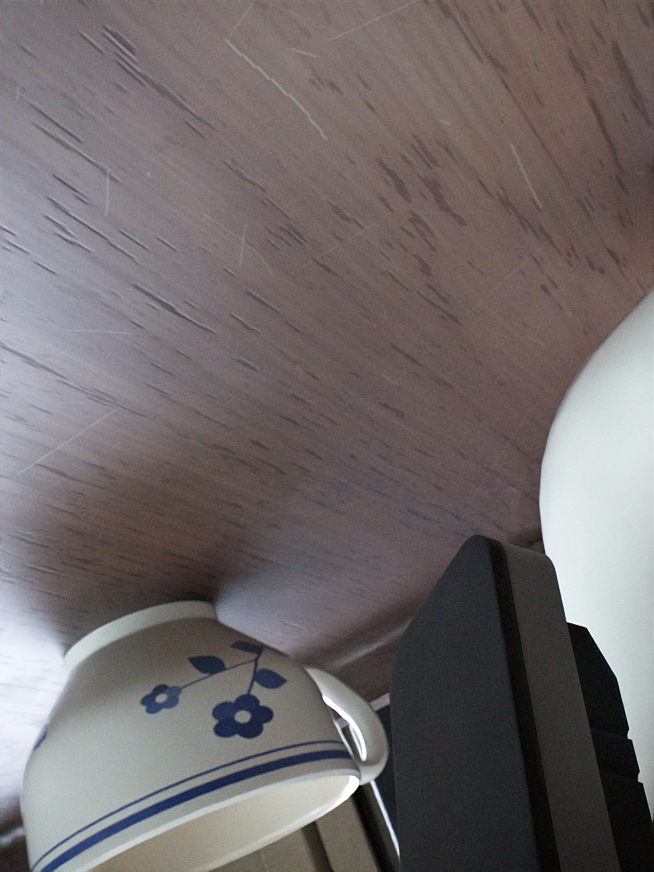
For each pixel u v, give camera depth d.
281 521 0.327
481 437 0.331
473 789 0.101
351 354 0.262
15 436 0.238
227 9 0.164
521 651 0.104
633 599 0.204
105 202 0.189
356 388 0.277
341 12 0.173
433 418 0.307
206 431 0.266
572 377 0.319
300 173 0.201
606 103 0.218
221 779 0.302
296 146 0.195
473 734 0.104
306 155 0.198
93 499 0.273
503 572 0.111
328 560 0.368
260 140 0.190
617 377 0.215
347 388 0.275
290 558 0.354
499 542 0.114
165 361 0.235
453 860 0.101
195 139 0.184
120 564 0.310
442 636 0.116
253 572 0.352
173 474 0.278
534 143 0.220
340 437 0.296
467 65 0.194
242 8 0.165
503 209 0.235
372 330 0.256
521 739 0.096
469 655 0.109
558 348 0.300
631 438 0.210
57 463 0.253
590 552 0.208
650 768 0.198
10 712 0.374
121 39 0.162
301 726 0.322
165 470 0.275
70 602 0.319
